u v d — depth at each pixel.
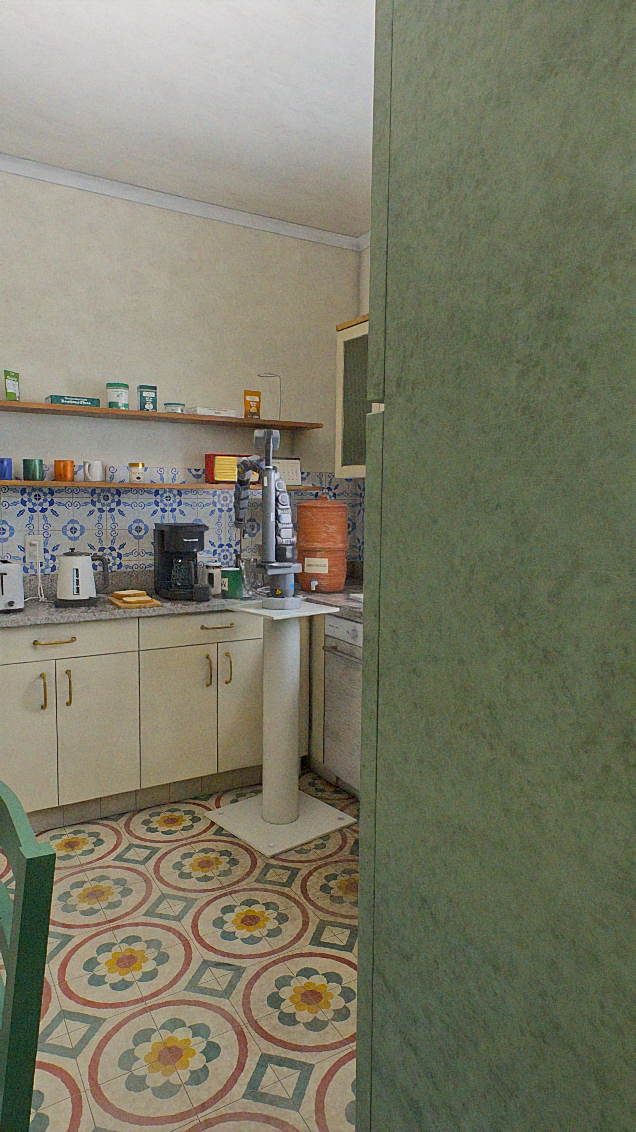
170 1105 1.639
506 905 0.330
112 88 2.481
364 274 3.881
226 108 2.590
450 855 0.363
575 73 0.279
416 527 0.375
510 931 0.328
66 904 2.408
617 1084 0.283
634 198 0.259
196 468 3.556
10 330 3.083
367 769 0.428
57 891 2.485
